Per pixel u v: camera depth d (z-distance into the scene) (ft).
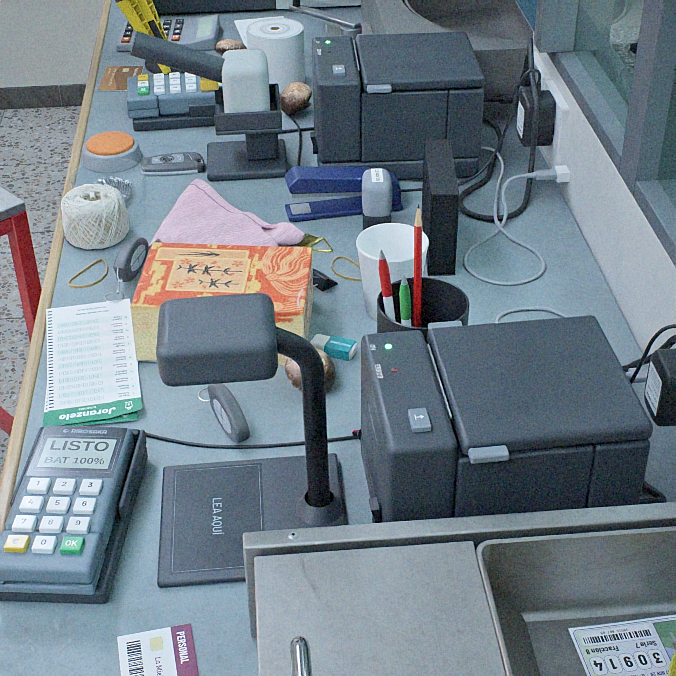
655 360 3.159
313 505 3.078
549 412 2.788
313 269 4.056
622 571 2.728
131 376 3.623
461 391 2.858
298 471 3.237
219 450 3.356
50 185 10.853
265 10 6.222
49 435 3.195
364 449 3.214
